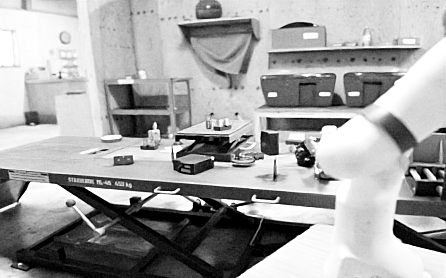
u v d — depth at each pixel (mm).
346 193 685
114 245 1611
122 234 1822
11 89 6031
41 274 1446
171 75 3999
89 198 1379
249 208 2111
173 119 3410
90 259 1576
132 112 3544
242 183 1097
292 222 1776
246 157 1340
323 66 3450
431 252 803
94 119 3586
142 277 1332
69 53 7260
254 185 1074
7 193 2102
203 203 2216
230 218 1848
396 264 644
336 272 701
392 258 651
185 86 3981
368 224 657
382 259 653
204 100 3954
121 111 3583
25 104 6351
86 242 1670
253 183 1093
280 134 3361
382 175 673
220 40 3562
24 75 6277
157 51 3972
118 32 3752
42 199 2382
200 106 3990
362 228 662
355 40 3290
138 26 3961
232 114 3893
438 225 1768
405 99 549
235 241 1707
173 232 1750
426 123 546
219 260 1539
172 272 1456
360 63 3333
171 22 3823
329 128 1124
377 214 649
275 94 3286
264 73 3654
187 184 1120
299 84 3222
